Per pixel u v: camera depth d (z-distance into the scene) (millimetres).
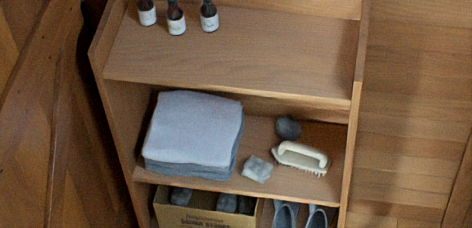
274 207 2365
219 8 1861
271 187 2057
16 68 1478
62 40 1669
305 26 1812
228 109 2081
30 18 1530
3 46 1428
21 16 1488
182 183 2078
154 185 2359
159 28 1830
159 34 1818
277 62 1749
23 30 1504
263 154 2122
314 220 2331
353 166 2329
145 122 2173
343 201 1998
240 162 2109
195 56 1771
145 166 2084
